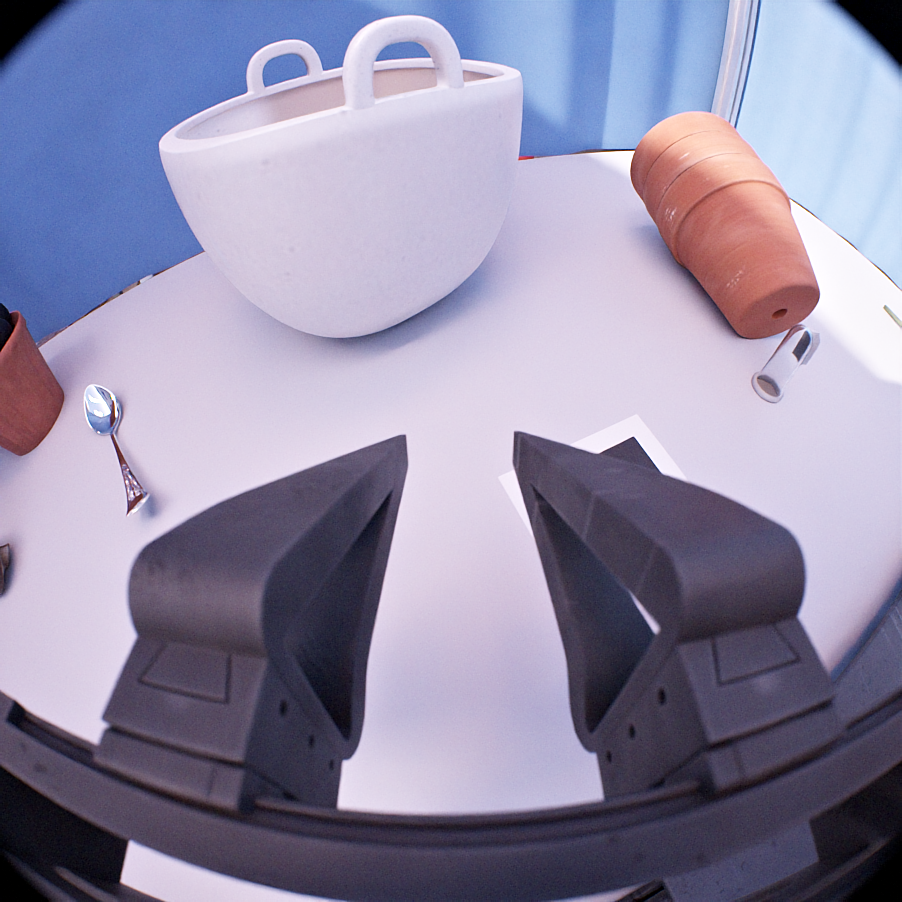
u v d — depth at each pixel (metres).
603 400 0.228
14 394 0.206
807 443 0.204
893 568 0.155
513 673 0.159
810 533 0.175
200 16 0.180
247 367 0.261
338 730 0.060
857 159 0.272
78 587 0.183
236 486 0.213
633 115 0.413
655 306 0.269
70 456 0.235
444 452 0.216
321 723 0.053
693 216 0.226
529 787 0.133
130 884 0.095
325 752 0.053
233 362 0.265
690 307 0.269
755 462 0.200
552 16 0.278
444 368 0.246
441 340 0.259
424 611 0.175
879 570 0.156
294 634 0.074
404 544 0.192
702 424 0.216
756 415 0.217
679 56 0.346
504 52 0.314
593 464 0.076
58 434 0.248
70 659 0.160
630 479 0.066
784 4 0.203
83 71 0.160
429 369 0.247
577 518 0.069
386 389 0.241
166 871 0.105
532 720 0.148
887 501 0.177
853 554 0.165
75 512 0.210
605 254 0.305
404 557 0.189
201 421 0.239
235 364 0.263
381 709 0.154
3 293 0.265
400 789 0.136
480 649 0.165
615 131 0.432
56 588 0.182
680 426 0.216
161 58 0.193
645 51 0.331
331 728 0.057
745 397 0.224
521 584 0.179
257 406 0.242
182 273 0.344
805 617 0.153
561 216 0.341
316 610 0.077
